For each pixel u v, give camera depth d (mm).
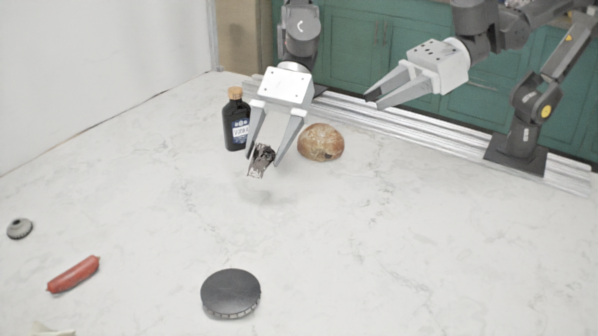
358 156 914
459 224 727
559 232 703
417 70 675
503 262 646
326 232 712
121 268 629
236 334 538
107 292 587
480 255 661
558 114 2319
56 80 903
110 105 1057
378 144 958
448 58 627
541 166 841
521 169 831
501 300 581
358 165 885
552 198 789
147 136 983
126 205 762
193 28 1237
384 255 666
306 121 730
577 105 2227
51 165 874
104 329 531
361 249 678
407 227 722
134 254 657
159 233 701
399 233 709
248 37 3166
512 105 847
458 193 804
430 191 810
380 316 565
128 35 1031
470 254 664
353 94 3139
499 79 2427
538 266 635
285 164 885
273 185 823
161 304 575
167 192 799
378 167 879
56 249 656
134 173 852
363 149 939
